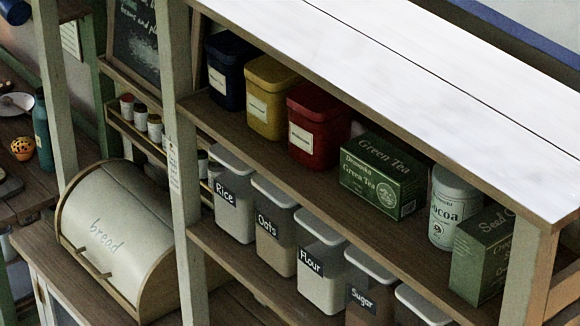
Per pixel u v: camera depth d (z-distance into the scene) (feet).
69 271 8.596
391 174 5.614
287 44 5.480
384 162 5.697
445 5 5.860
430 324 5.678
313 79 5.291
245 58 6.350
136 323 8.131
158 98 7.938
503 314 4.887
